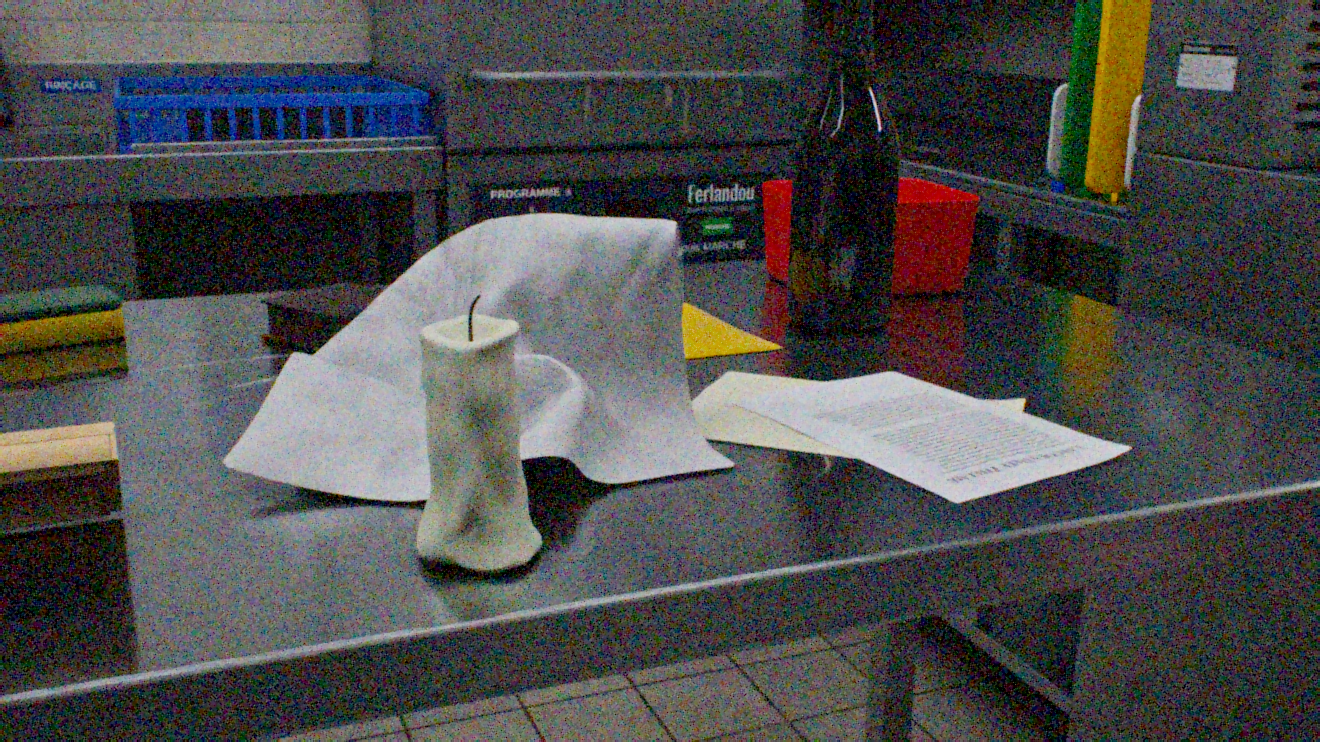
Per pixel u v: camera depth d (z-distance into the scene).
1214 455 0.787
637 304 0.764
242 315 1.089
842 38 1.023
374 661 0.550
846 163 1.019
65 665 0.522
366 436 0.728
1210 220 1.408
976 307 1.160
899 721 1.523
